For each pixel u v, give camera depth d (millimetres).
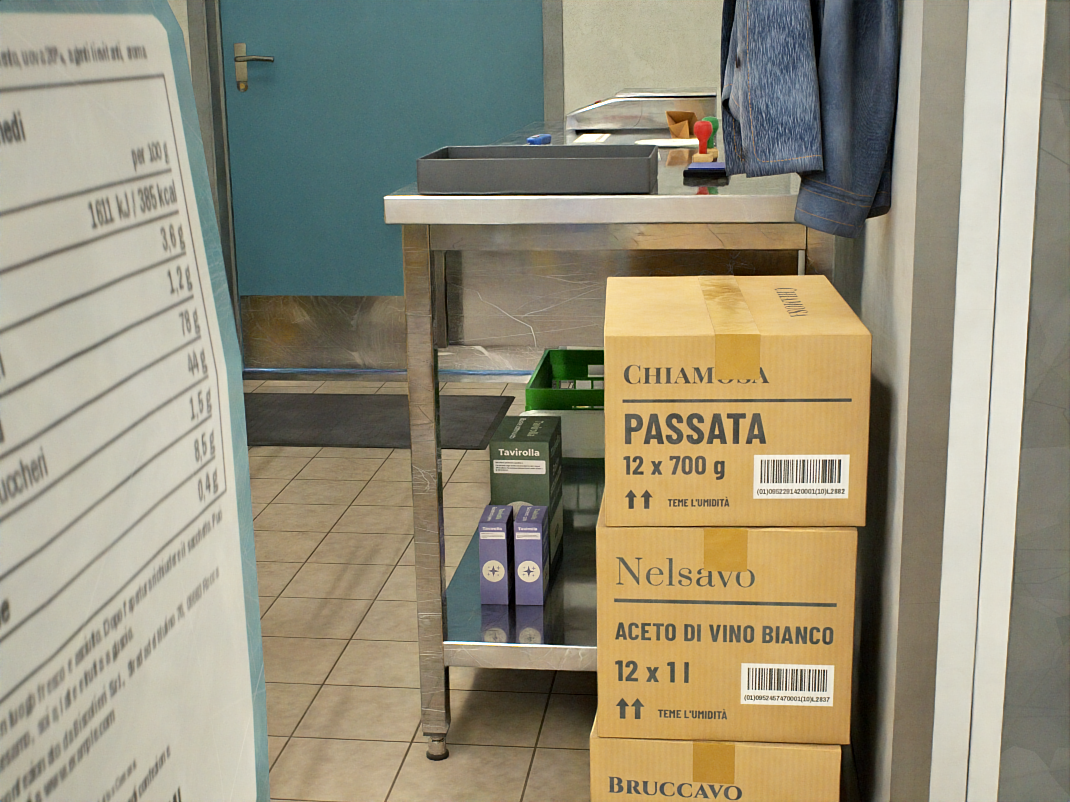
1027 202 1473
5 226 188
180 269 244
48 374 195
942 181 1476
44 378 193
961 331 1513
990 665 1593
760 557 1671
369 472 3863
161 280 236
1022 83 1447
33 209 196
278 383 4863
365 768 2310
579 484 3054
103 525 209
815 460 1649
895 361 1675
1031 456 296
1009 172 1469
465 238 2127
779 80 1637
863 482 1652
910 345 1519
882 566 1783
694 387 1637
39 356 193
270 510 3571
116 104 225
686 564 1683
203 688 249
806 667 1697
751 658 1702
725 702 1718
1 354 183
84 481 202
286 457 4014
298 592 3044
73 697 198
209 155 4763
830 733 1713
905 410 1577
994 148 1466
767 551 1669
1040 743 310
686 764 1738
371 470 3880
